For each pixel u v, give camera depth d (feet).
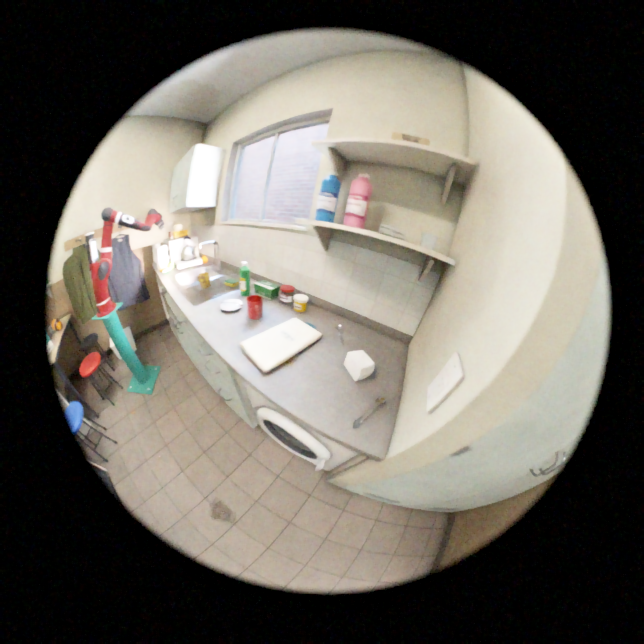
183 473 1.462
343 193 2.154
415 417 0.978
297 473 2.441
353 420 1.296
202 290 2.840
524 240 0.346
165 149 1.980
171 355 4.096
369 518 1.536
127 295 3.034
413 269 2.112
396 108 1.092
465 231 1.223
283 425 1.801
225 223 3.580
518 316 0.368
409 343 2.550
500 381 0.397
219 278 3.503
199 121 2.174
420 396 1.110
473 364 0.609
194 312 2.153
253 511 1.389
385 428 1.238
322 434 1.174
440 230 1.741
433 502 1.099
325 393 1.527
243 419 3.030
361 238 2.327
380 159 1.562
